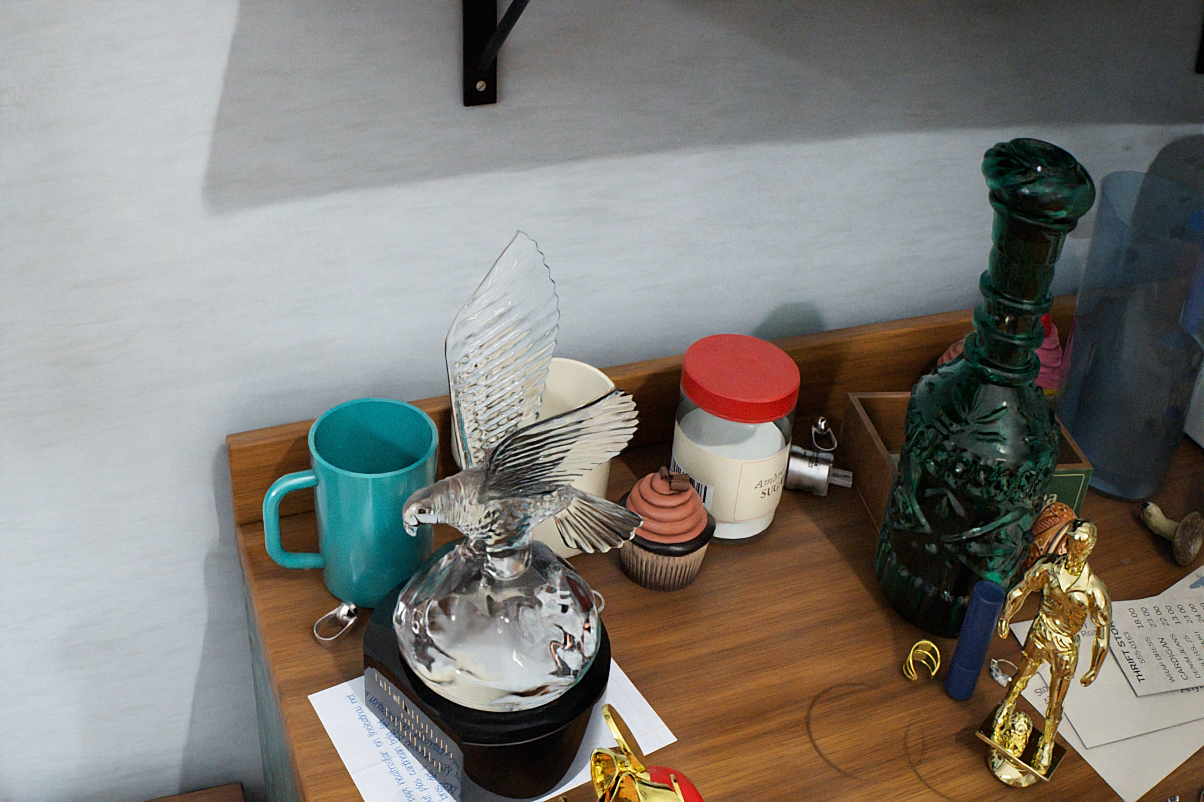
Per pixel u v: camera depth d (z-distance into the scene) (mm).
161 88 707
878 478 785
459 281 821
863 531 799
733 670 711
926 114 822
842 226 861
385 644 683
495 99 749
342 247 789
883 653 710
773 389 741
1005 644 705
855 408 821
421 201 783
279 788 856
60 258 751
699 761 661
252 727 1000
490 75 739
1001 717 629
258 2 691
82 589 890
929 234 881
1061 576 562
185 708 973
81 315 775
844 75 792
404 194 778
